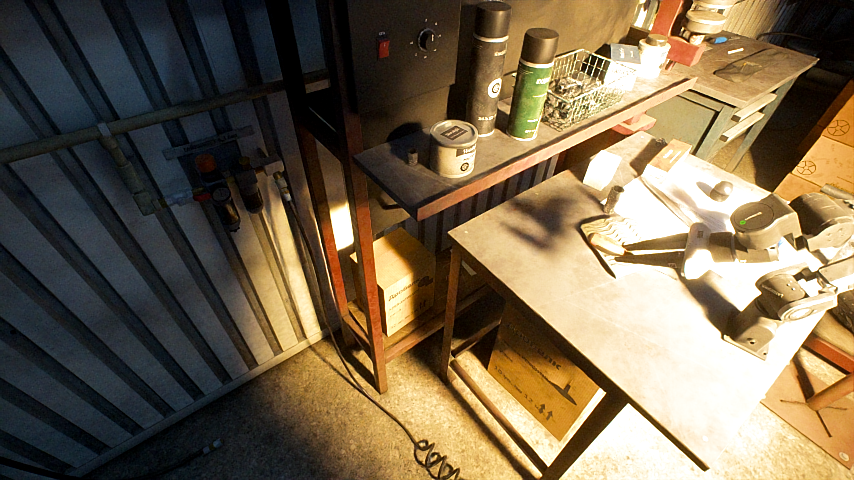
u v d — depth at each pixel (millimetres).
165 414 1430
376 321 1219
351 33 630
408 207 695
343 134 763
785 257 1028
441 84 805
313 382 1590
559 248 1026
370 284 1088
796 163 2774
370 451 1420
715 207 1160
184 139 938
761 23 2746
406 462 1399
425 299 1490
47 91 737
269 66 949
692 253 720
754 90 1601
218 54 869
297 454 1407
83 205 880
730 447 1466
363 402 1541
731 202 1178
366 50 663
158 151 909
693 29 1171
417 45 715
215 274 1199
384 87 726
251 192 1003
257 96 927
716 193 1165
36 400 1096
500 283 954
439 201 696
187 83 866
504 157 808
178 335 1247
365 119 768
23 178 789
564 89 992
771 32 2712
